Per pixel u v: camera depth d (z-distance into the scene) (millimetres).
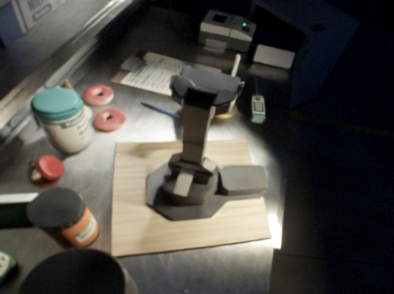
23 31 386
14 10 357
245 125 1058
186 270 692
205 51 1287
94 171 802
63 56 404
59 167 740
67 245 617
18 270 595
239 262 737
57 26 416
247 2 3541
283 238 1697
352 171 2166
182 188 727
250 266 737
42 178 745
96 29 470
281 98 1200
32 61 359
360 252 1747
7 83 327
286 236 1710
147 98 1029
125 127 926
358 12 4147
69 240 592
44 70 371
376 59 3350
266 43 1443
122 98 1001
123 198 761
